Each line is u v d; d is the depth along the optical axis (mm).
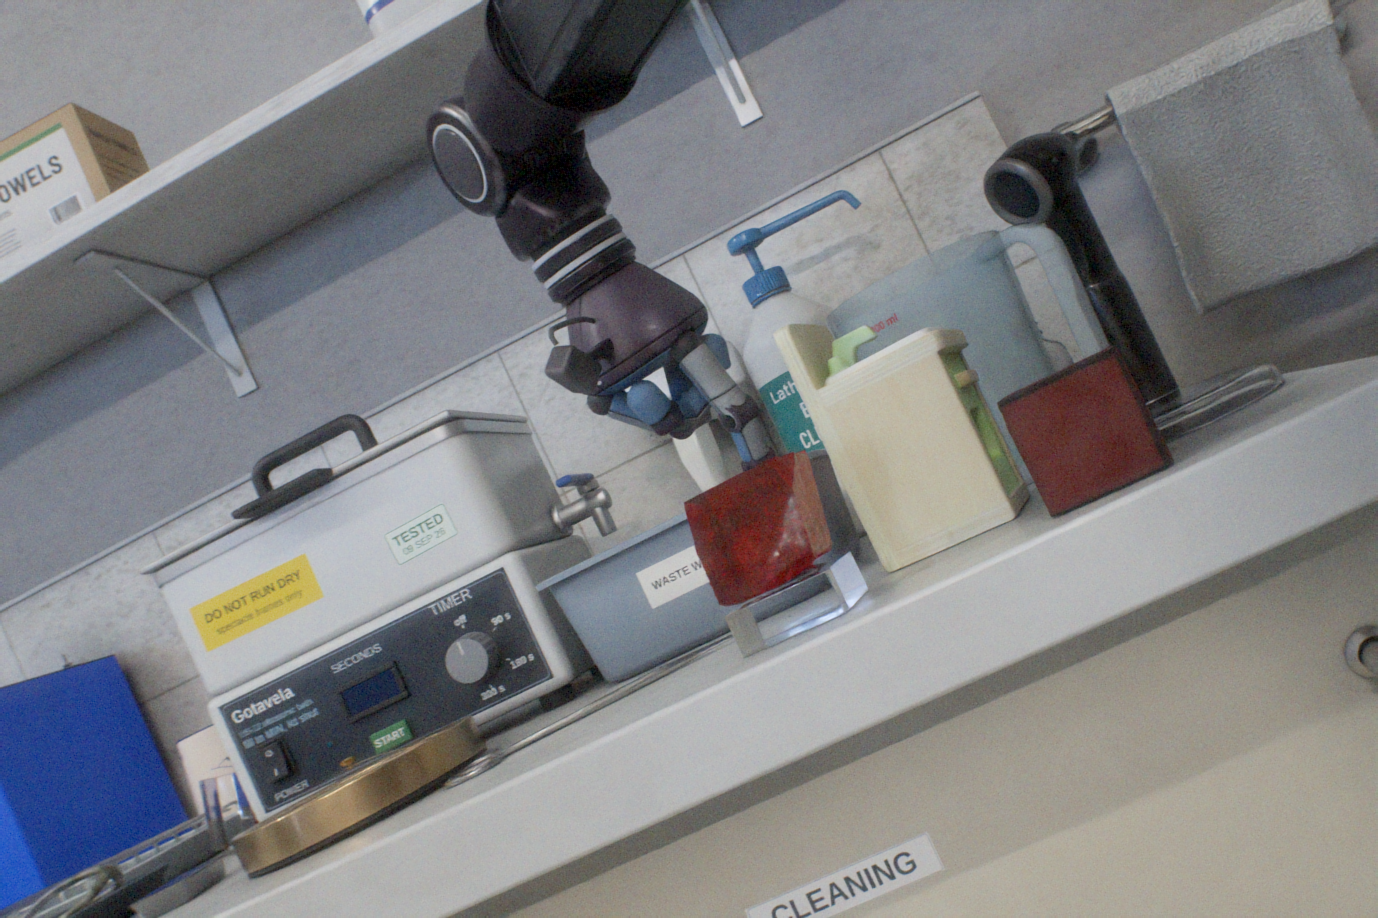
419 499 710
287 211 1090
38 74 1175
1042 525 457
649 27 556
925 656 438
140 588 1156
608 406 696
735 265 1059
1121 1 1014
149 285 1103
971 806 476
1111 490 463
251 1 1138
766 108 1063
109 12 1161
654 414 672
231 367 1131
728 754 450
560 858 461
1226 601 459
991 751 474
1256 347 1003
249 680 734
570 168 677
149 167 1158
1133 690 465
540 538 759
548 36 550
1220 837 461
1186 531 423
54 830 998
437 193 1113
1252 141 924
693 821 494
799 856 487
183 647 1150
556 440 1088
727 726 450
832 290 1046
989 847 475
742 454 680
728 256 1060
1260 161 922
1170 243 1012
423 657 710
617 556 651
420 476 709
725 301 1061
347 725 719
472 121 631
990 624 434
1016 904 474
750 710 449
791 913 488
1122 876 467
